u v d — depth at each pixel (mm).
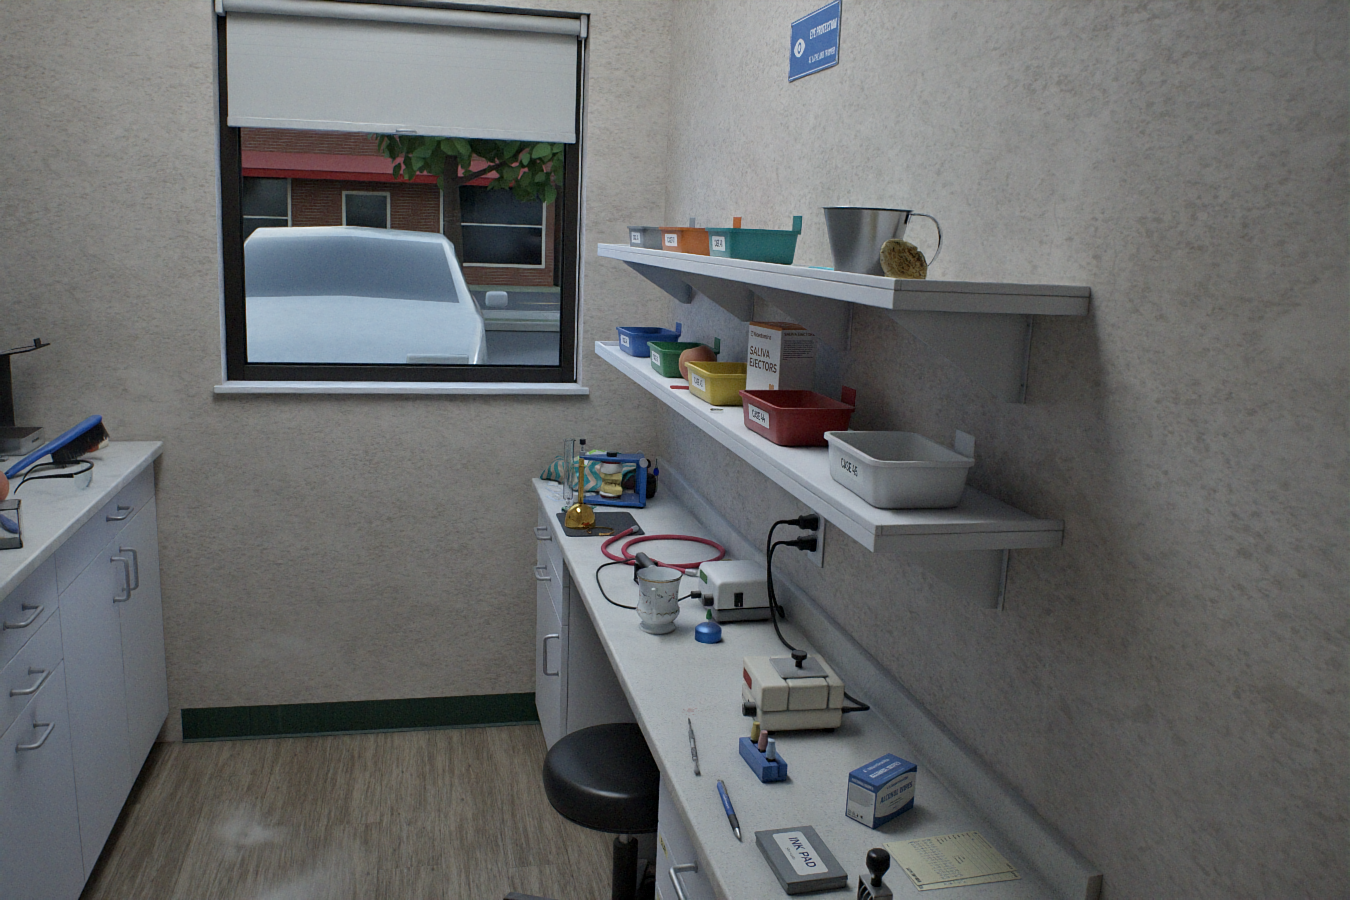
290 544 3137
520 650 3359
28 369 2885
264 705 3212
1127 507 1117
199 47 2821
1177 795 1040
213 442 3032
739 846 1298
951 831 1348
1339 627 851
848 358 1843
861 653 1763
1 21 2703
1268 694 926
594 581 2262
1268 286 924
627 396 3272
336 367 3153
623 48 3065
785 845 1274
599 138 3101
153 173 2858
